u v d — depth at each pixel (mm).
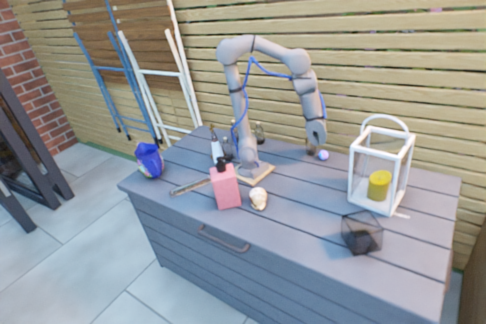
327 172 1107
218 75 1479
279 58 926
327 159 1174
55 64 2389
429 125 1048
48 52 2353
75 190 2267
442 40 902
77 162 2630
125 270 1570
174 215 1134
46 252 1767
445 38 896
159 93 1823
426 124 1052
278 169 1167
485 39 846
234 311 1298
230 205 1018
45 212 2094
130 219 1899
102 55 1840
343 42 1066
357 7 984
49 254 1749
